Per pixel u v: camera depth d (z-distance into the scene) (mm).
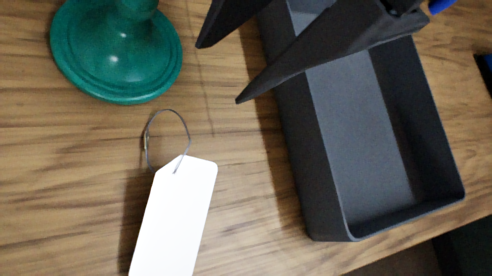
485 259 1506
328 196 275
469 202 463
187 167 237
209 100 295
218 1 159
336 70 393
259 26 345
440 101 504
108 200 229
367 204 354
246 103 315
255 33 347
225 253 261
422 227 394
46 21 243
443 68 540
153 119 263
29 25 236
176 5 307
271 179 304
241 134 302
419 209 348
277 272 279
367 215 349
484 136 544
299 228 304
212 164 250
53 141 223
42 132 221
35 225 204
